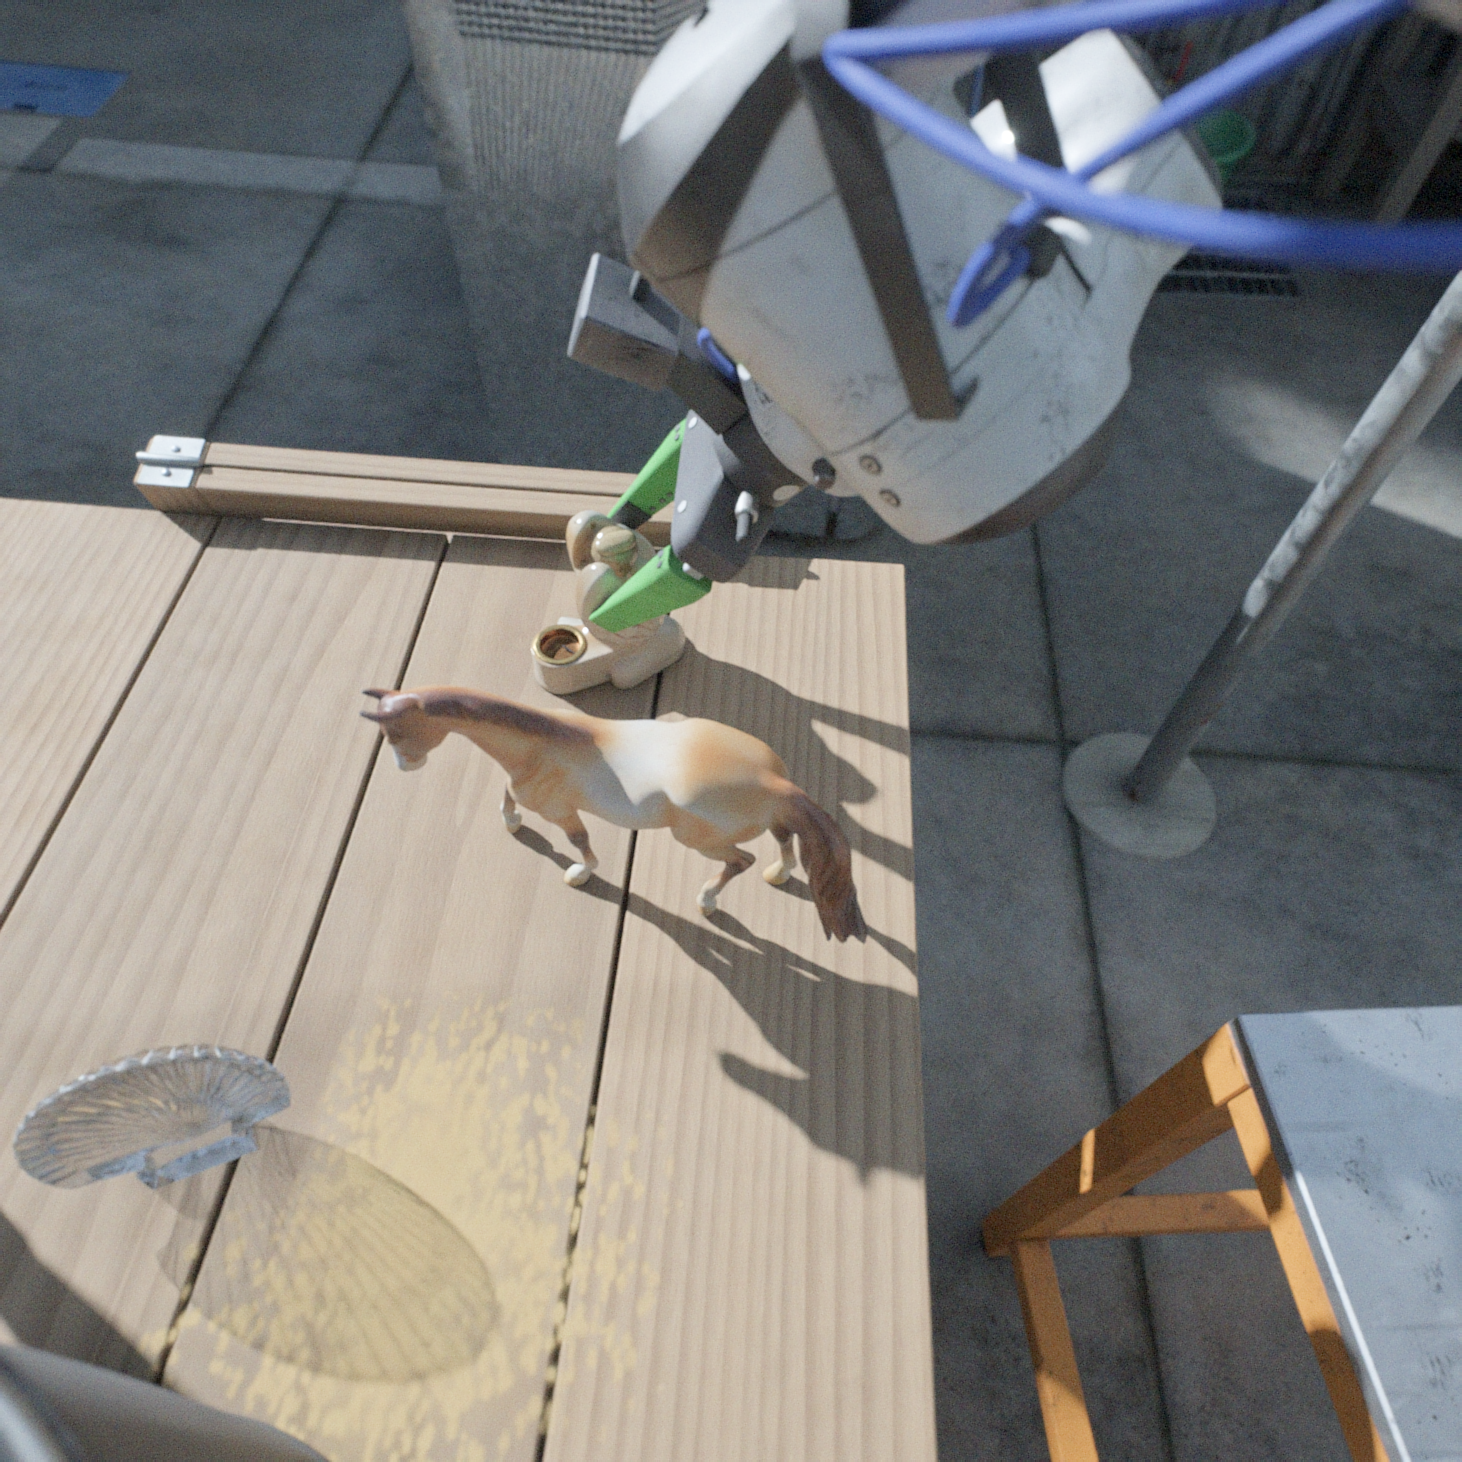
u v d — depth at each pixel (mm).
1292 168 2482
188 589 650
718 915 527
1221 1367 1073
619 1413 405
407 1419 403
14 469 1819
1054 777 1488
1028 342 294
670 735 441
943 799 1463
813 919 527
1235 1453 1033
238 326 2077
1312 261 147
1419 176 2089
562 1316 423
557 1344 427
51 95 2596
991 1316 1093
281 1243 437
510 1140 461
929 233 279
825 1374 414
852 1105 473
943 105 280
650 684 614
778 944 519
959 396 297
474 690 426
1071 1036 1267
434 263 2226
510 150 1276
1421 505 1836
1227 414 1978
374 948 513
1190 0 172
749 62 251
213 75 2684
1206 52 2289
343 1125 465
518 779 447
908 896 536
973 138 193
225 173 2412
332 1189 449
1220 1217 1028
